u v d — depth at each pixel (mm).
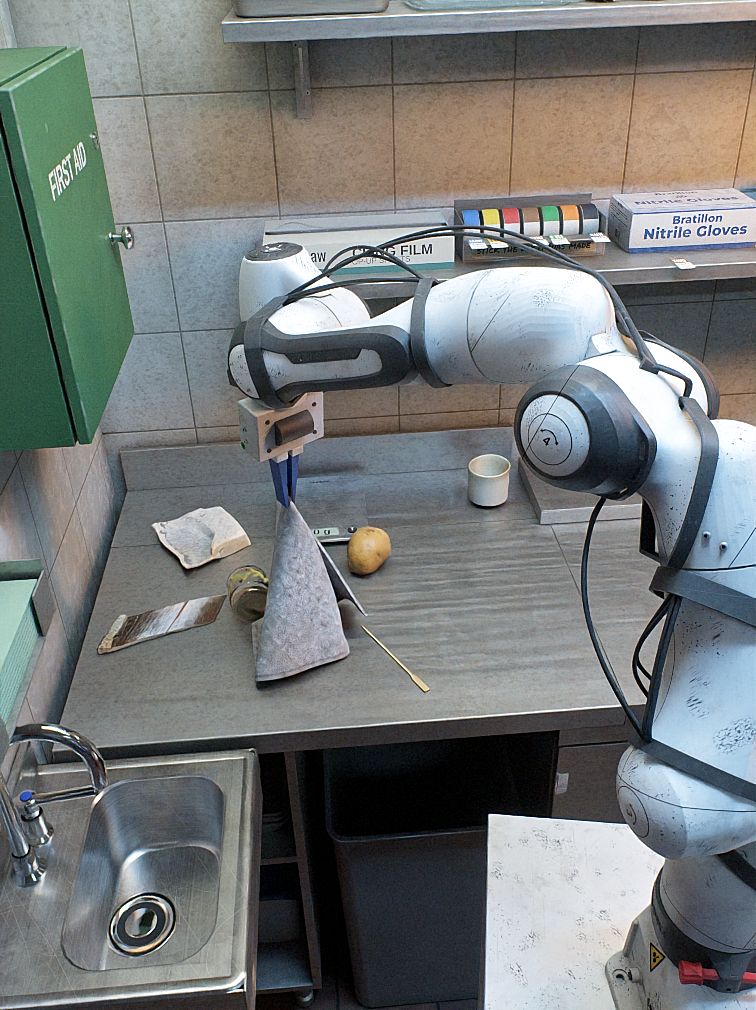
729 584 717
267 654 1319
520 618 1452
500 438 1820
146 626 1451
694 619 739
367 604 1494
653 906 908
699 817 719
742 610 711
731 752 723
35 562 1004
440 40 1445
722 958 849
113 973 987
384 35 1207
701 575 726
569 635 1415
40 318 1013
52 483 1433
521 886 1072
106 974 986
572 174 1573
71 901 1066
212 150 1507
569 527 1663
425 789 1896
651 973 902
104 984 977
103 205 1248
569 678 1335
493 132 1526
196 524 1671
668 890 876
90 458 1670
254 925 1097
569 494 1698
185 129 1487
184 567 1596
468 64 1467
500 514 1706
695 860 836
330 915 1985
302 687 1336
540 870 1089
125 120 1472
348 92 1475
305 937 1799
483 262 1453
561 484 753
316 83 1465
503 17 1206
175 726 1279
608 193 1595
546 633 1420
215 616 1477
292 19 1189
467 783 1895
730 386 1820
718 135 1557
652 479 744
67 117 1092
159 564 1605
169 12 1395
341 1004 1821
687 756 726
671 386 769
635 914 1038
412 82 1475
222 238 1586
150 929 1158
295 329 977
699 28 1465
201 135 1493
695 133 1552
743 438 715
